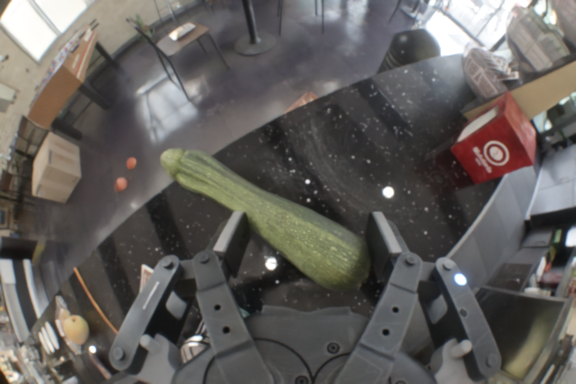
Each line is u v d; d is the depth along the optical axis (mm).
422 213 288
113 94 1442
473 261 1148
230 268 90
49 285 917
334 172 298
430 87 345
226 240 91
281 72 1438
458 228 283
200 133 1317
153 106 1378
